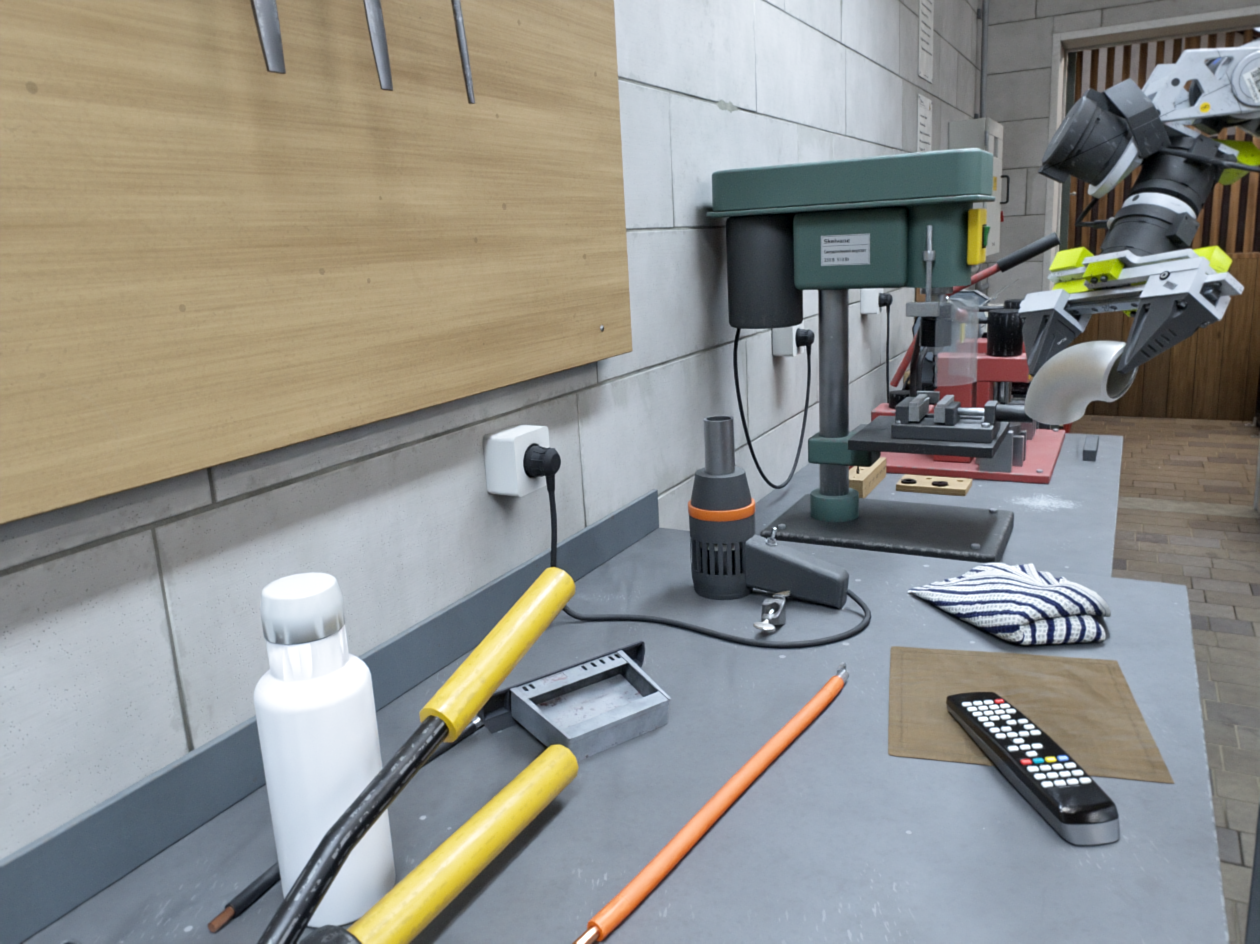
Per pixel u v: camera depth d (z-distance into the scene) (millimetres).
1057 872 620
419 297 871
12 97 549
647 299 1358
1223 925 567
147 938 605
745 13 1620
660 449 1424
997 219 3588
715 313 1579
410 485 928
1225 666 2711
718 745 797
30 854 607
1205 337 5806
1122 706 822
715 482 1087
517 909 613
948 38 3244
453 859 602
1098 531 1523
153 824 684
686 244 1463
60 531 625
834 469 1526
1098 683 864
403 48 834
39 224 567
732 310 1526
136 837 673
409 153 848
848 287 1423
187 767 707
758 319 1493
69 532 630
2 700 598
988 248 3419
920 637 984
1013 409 1355
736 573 1102
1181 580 3359
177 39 640
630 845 671
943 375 1906
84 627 643
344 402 795
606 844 674
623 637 1023
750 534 1107
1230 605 3128
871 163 1337
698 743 801
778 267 1473
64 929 617
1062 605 945
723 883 627
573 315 1111
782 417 1917
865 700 859
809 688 887
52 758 629
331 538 840
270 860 676
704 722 835
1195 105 750
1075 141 779
